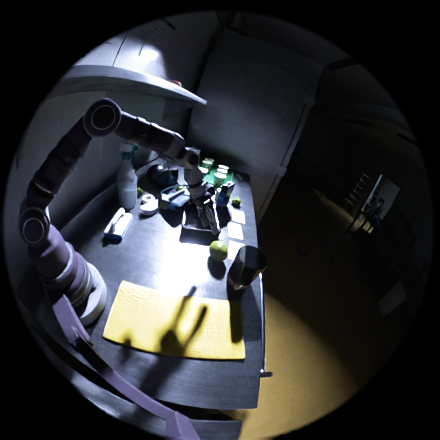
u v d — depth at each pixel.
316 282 1.790
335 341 1.131
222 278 0.469
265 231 2.359
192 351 0.283
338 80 1.554
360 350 0.986
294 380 0.809
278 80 0.900
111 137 0.503
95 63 0.179
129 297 0.336
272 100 1.029
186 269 0.459
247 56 0.792
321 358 0.977
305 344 1.107
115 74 0.155
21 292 0.132
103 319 0.269
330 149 5.918
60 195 0.341
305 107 1.005
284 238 2.359
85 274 0.242
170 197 0.341
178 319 0.336
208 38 0.679
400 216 2.579
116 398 0.141
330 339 1.153
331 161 6.254
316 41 0.694
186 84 0.917
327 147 5.902
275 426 0.409
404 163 2.227
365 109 1.515
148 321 0.309
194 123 1.242
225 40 0.692
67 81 0.075
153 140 0.227
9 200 0.113
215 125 1.238
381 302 1.565
